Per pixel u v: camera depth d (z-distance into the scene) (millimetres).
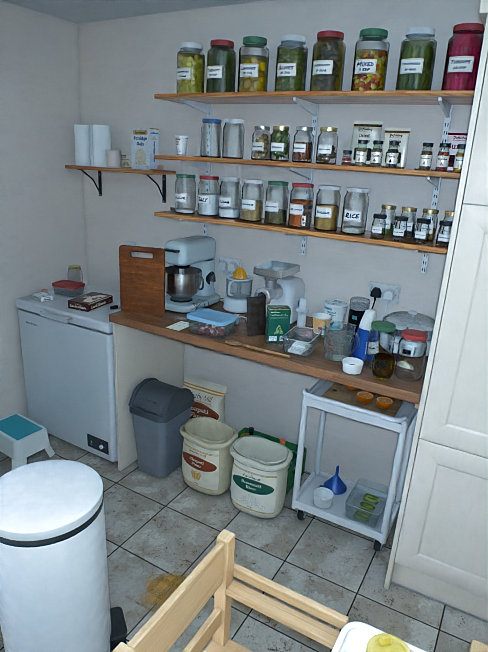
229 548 1073
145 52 2641
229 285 2463
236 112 2468
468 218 1535
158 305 2422
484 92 1427
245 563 2137
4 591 1398
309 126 2303
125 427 2676
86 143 2835
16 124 2624
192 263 2495
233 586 1109
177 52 2545
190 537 2268
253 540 2271
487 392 1644
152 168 2675
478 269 1562
